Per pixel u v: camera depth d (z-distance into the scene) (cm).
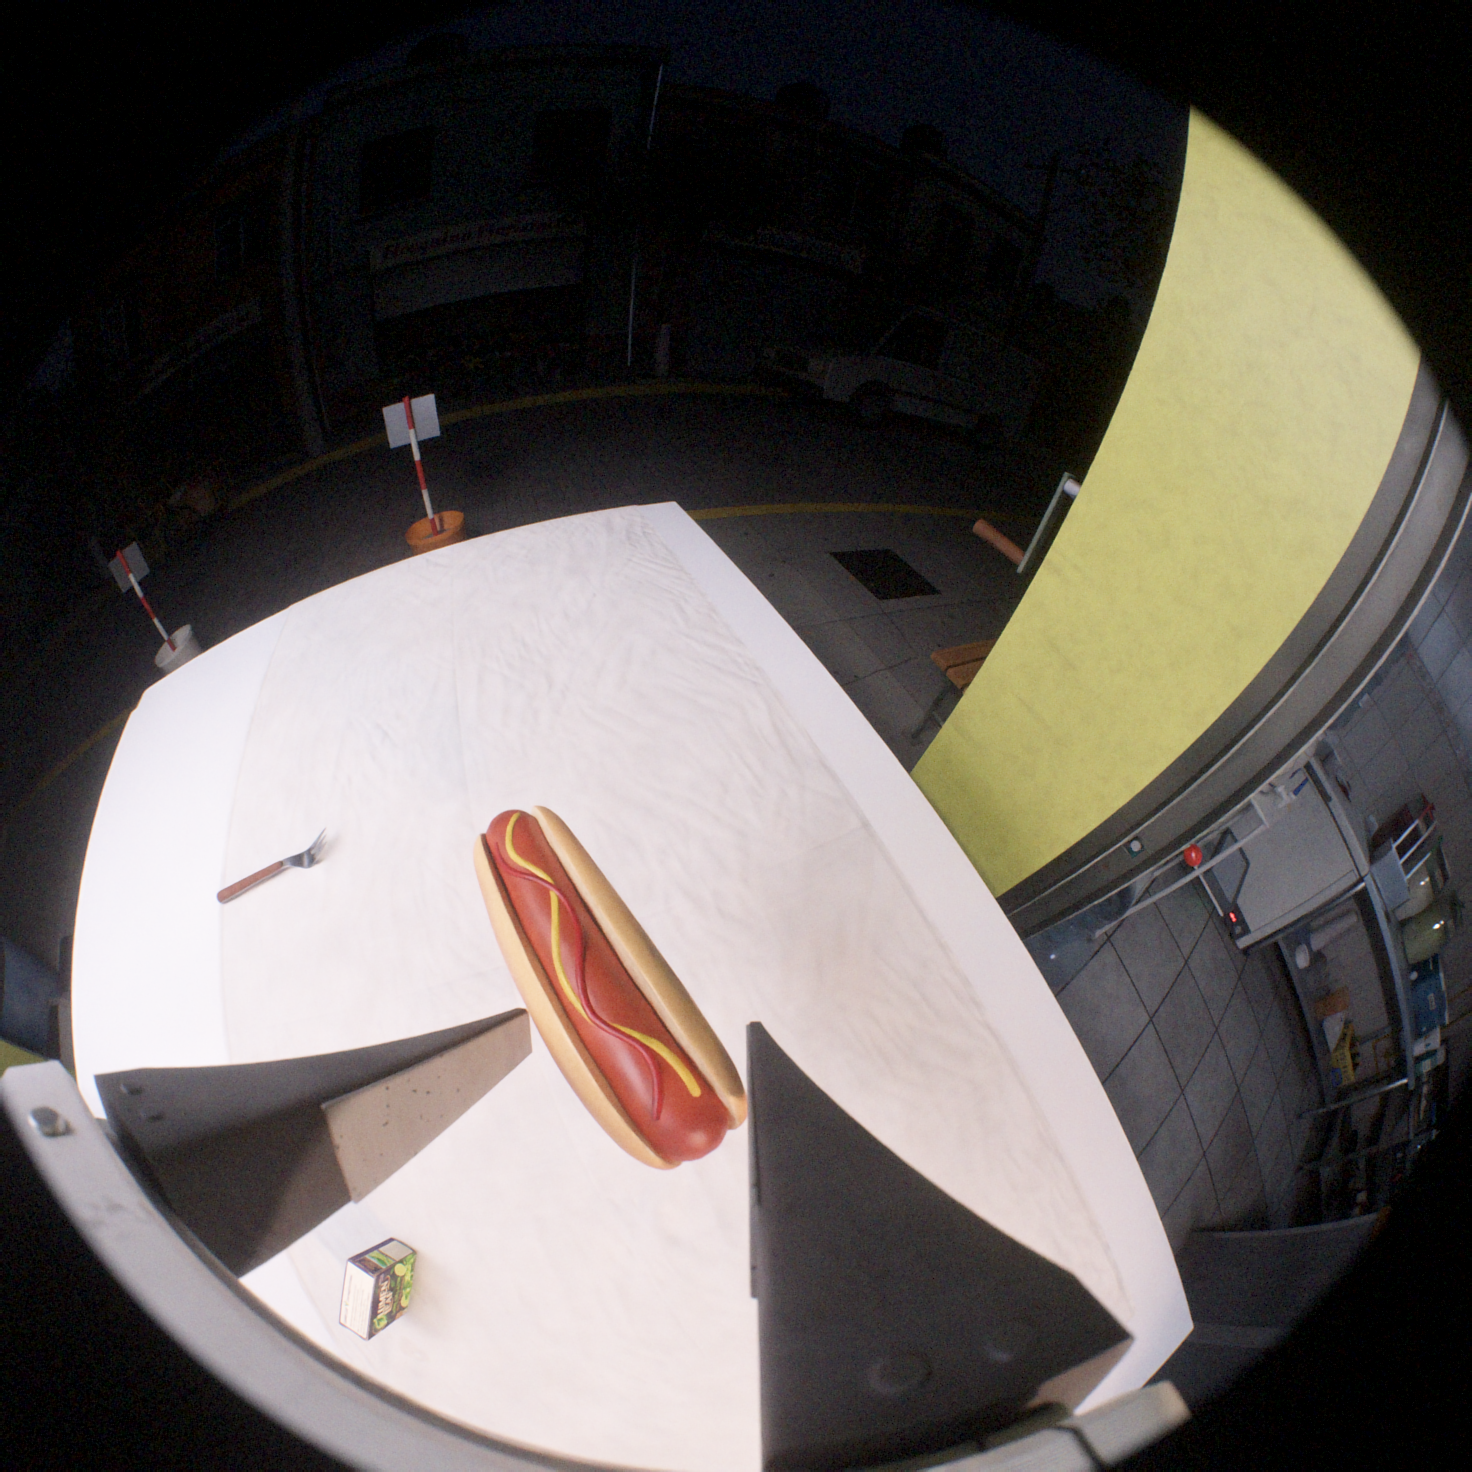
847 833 44.7
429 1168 21.7
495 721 48.1
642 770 46.5
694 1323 16.8
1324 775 74.3
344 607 58.7
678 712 51.5
